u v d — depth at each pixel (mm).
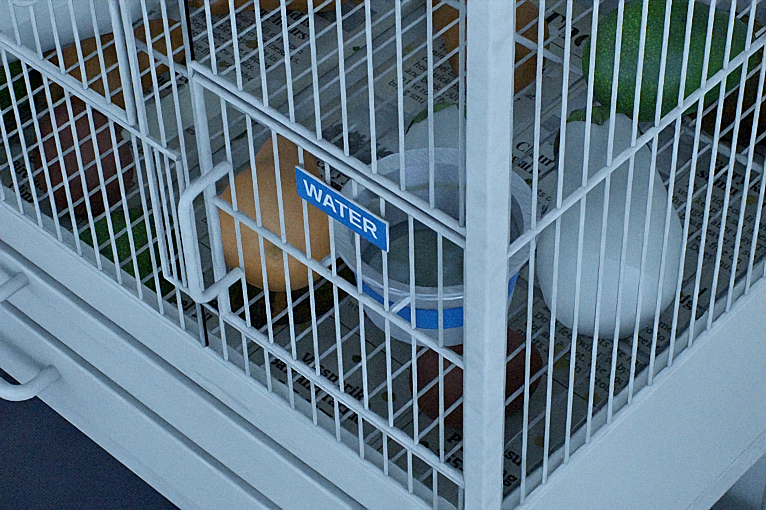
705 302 1131
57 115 1178
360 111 1257
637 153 1009
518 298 1137
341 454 895
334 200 766
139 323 973
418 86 1273
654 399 919
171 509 1644
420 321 823
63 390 1089
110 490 1660
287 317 1099
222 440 982
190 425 1000
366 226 760
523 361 1044
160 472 1055
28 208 1012
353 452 890
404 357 1108
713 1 762
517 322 1124
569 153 1023
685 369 931
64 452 1691
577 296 801
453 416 1035
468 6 630
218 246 866
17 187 993
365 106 1260
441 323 769
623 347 990
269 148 1049
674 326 900
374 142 732
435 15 1284
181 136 837
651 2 1075
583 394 1085
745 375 1002
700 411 977
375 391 975
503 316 738
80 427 1114
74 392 1079
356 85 1275
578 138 1029
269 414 925
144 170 1224
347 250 820
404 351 1111
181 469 1031
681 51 1060
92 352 1038
